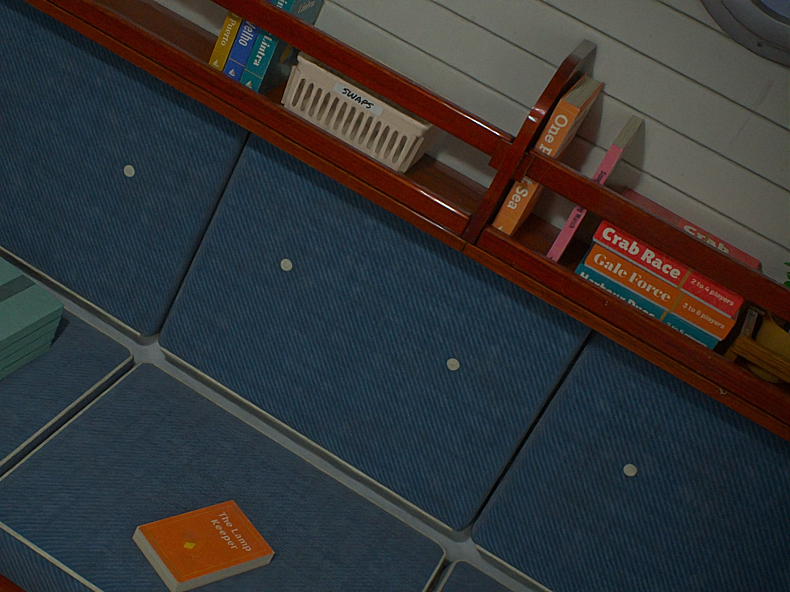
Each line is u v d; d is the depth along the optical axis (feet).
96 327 7.493
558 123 5.828
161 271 7.264
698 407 6.345
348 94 6.235
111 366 7.250
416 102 5.955
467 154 6.623
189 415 7.137
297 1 6.239
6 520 6.079
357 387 7.002
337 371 7.022
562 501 6.738
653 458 6.497
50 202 7.415
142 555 6.193
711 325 5.883
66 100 7.201
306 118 6.395
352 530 6.856
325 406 7.105
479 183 6.653
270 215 6.925
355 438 7.088
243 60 6.460
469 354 6.714
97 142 7.198
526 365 6.615
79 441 6.666
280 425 7.506
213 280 7.157
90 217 7.343
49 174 7.368
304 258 6.918
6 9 7.190
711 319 5.872
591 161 6.366
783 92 5.882
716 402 6.306
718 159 6.109
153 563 6.153
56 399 6.860
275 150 6.816
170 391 7.245
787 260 6.145
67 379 7.019
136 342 7.728
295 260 6.940
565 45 6.214
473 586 6.840
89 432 6.746
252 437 7.177
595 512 6.686
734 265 5.617
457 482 6.931
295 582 6.406
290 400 7.176
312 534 6.724
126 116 7.089
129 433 6.848
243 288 7.101
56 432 6.679
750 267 5.624
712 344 5.907
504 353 6.642
